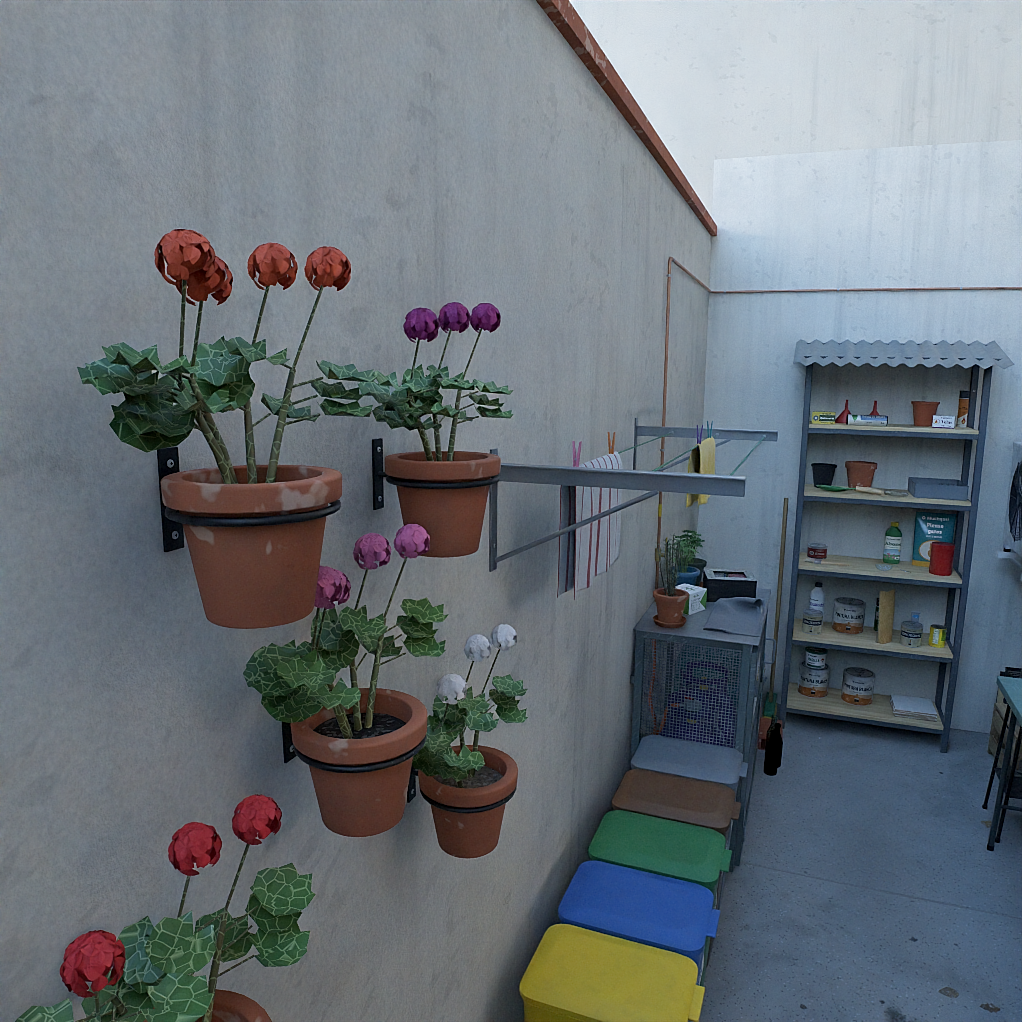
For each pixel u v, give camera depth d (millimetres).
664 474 1328
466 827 1145
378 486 1075
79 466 630
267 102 806
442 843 1178
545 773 1935
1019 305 3574
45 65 567
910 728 3761
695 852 2061
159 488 712
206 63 721
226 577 641
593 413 2108
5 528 572
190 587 759
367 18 965
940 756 3683
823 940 2454
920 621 3967
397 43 1037
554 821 2046
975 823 3104
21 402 577
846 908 2607
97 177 622
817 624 3925
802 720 4101
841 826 3107
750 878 2782
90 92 607
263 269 664
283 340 866
